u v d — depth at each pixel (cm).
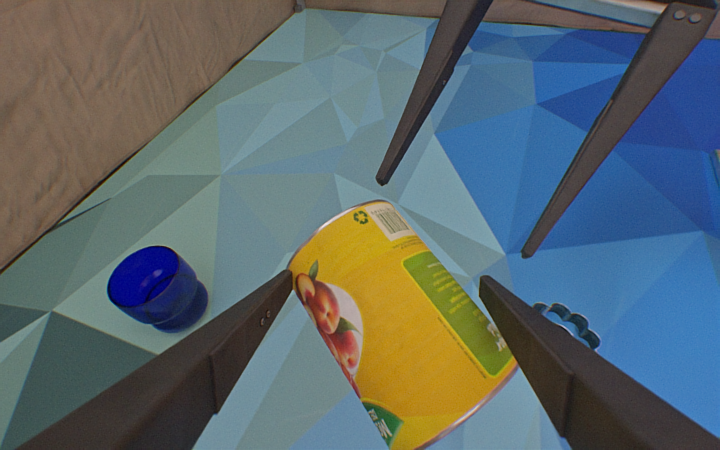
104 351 44.6
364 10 103.2
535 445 34.6
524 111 67.7
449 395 13.1
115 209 60.6
